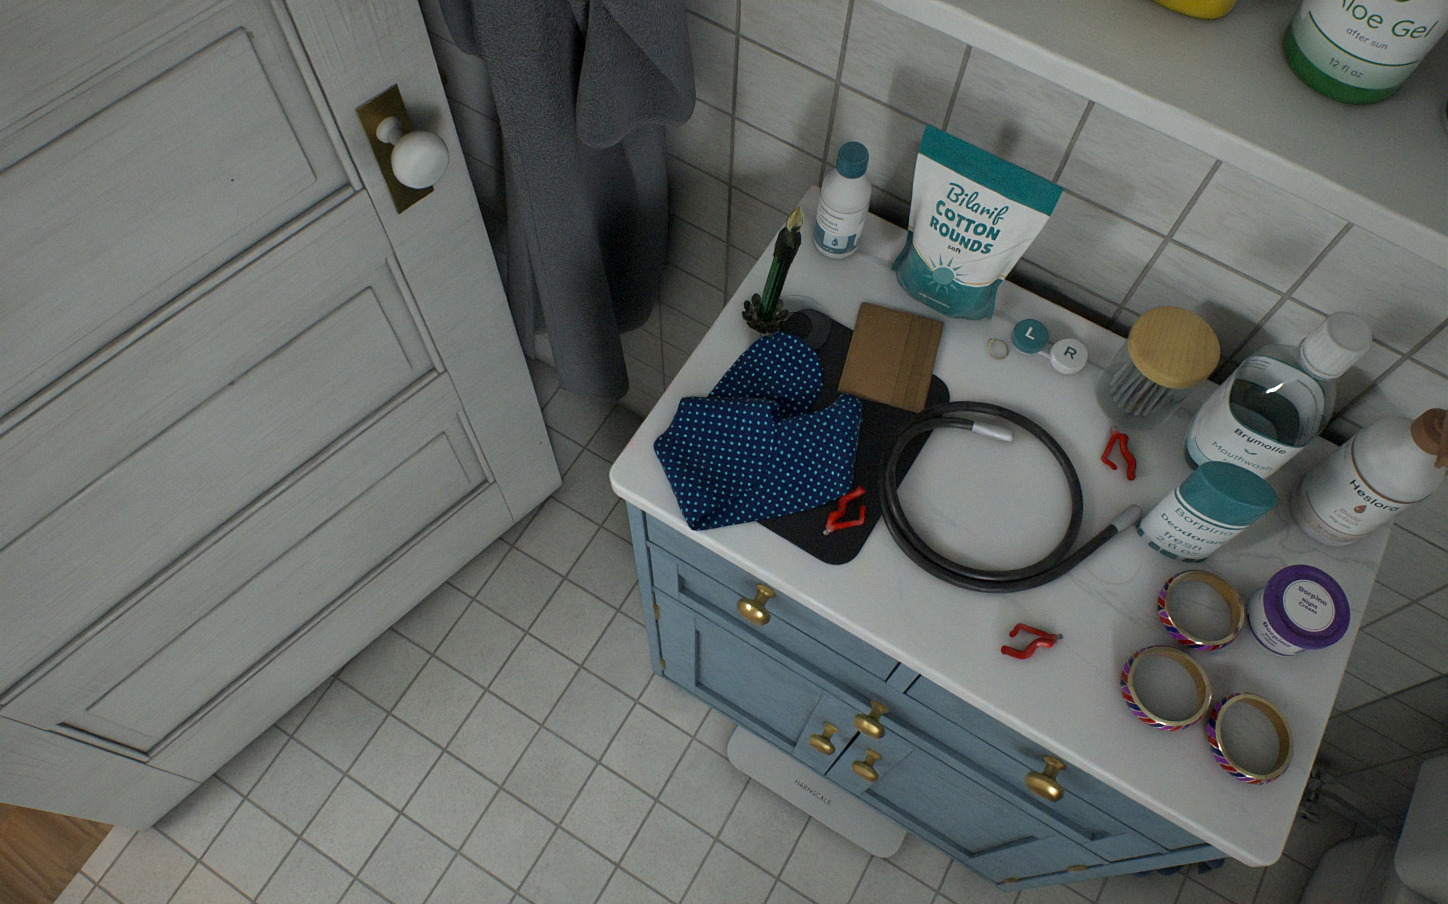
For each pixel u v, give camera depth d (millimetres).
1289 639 820
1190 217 867
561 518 1803
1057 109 853
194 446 1060
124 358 905
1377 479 804
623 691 1682
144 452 1012
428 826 1587
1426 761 1267
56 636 1099
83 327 856
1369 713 1345
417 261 1108
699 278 1378
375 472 1338
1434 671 1191
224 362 1001
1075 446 937
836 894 1567
